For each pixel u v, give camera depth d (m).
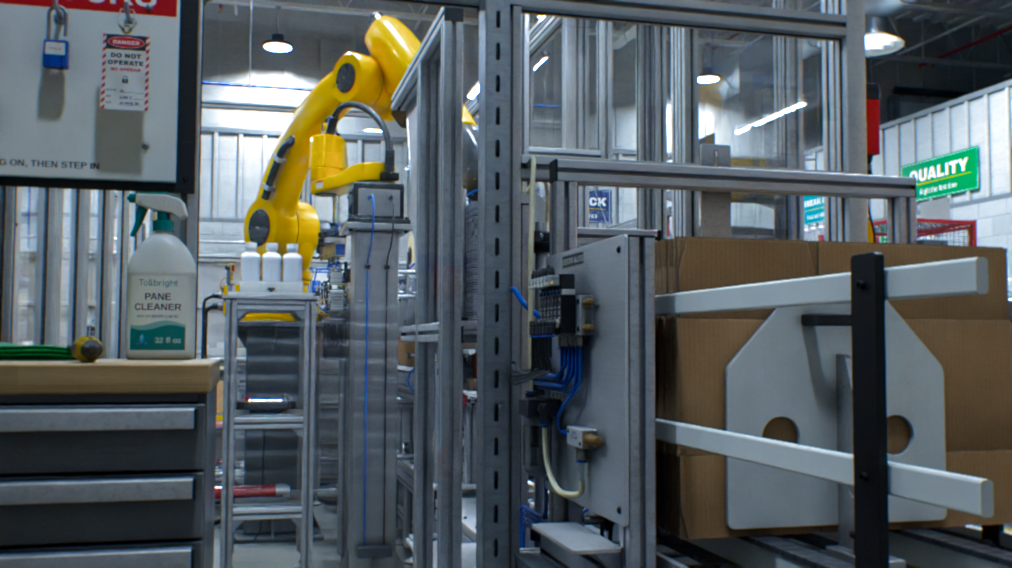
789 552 1.310
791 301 1.082
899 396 1.482
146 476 1.297
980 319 1.535
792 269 1.460
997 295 1.544
